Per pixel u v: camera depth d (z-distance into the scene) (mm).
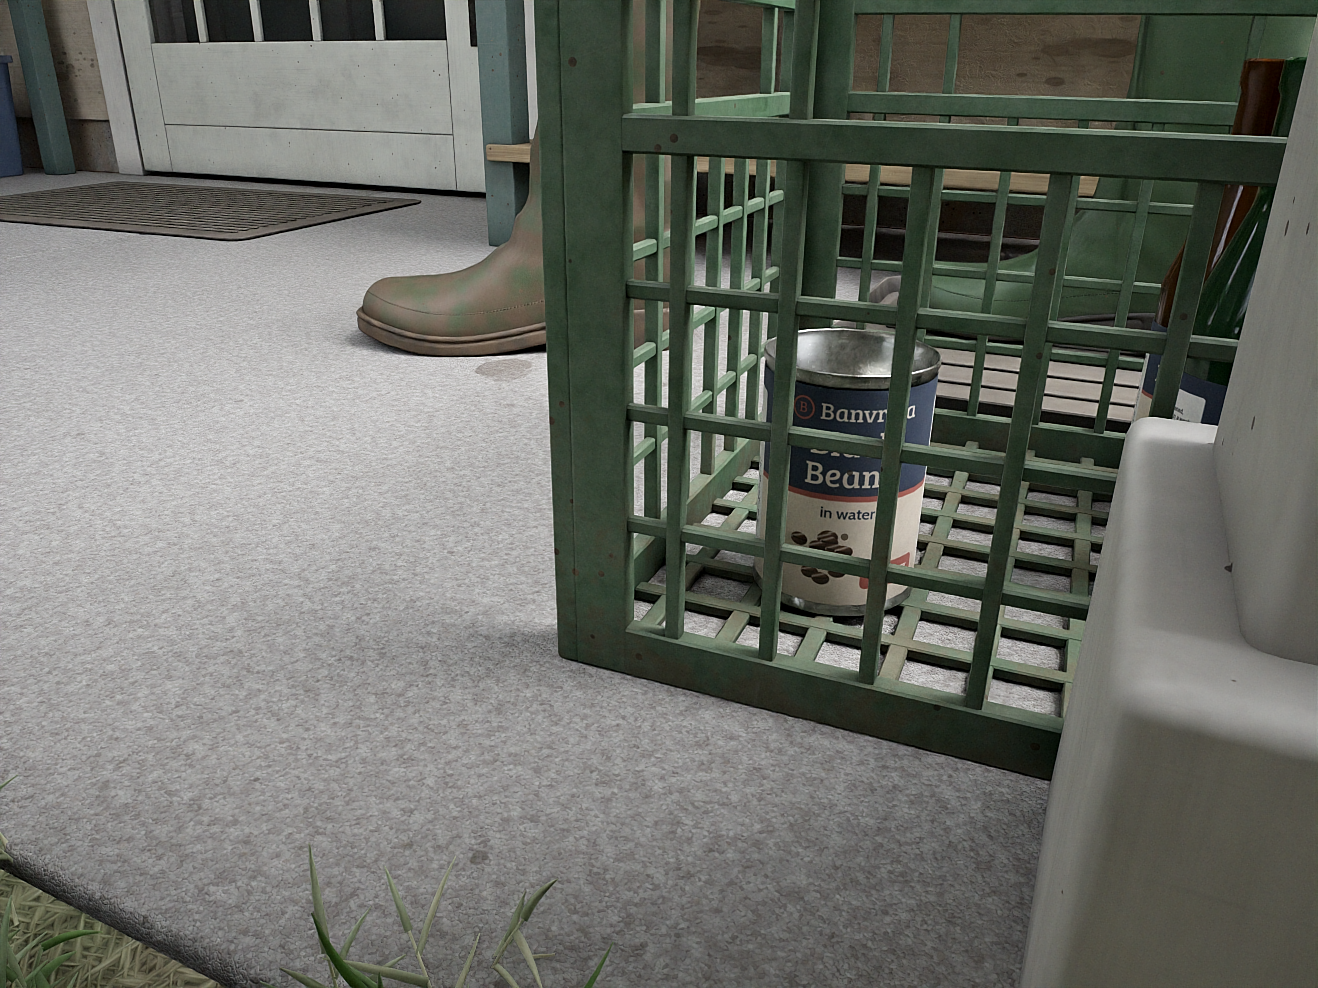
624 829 319
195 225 1414
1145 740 156
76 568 477
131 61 1964
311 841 312
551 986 264
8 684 388
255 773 342
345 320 932
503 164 1249
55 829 315
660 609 436
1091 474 299
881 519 331
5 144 2040
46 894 294
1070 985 180
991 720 341
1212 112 515
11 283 1081
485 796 333
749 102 489
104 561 484
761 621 365
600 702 382
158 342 857
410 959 272
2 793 330
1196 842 159
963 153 278
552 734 364
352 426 665
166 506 544
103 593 455
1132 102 528
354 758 350
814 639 414
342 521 529
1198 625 171
